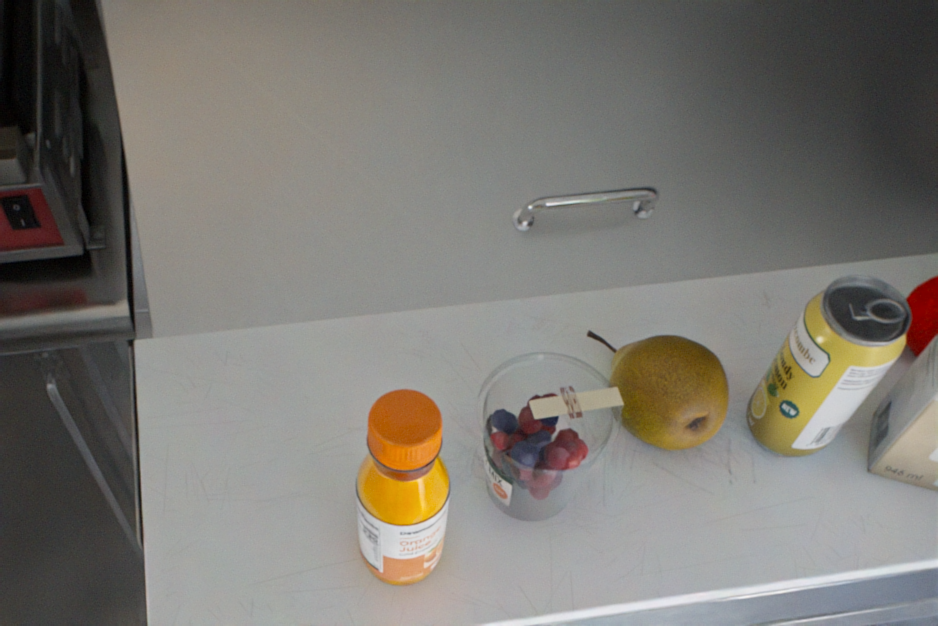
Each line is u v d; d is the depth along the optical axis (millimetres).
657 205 701
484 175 685
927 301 656
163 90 656
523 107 684
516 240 692
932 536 612
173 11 652
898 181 720
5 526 1154
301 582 584
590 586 589
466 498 615
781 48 701
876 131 715
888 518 617
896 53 711
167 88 656
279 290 676
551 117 687
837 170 714
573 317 685
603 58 687
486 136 683
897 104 715
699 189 704
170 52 654
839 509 619
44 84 753
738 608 622
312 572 588
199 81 658
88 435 1013
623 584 590
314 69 665
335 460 624
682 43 692
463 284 690
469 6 673
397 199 680
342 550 595
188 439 628
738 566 598
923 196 723
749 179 707
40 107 734
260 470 619
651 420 584
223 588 581
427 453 461
